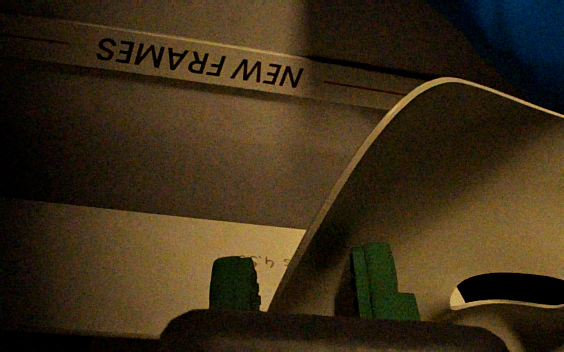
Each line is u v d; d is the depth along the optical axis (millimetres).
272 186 515
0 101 430
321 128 497
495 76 506
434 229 255
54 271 391
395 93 491
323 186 526
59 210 426
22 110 437
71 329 367
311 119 491
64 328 366
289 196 524
